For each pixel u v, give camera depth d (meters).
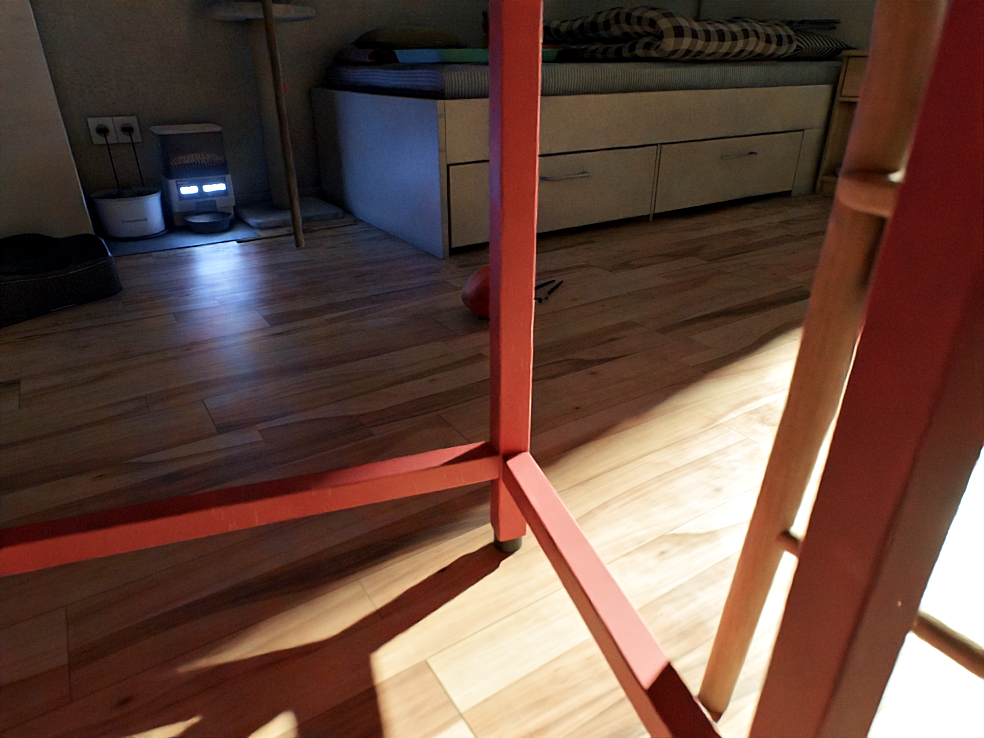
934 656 0.589
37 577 0.683
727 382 1.088
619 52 2.122
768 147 2.348
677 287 1.540
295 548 0.722
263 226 2.084
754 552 0.455
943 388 0.187
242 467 0.866
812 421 0.394
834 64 2.470
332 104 2.170
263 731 0.525
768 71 2.264
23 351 1.214
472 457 0.648
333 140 2.243
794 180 2.512
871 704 0.260
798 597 0.257
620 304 1.435
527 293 0.581
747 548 0.461
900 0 0.299
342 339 1.261
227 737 0.521
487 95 1.701
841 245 0.349
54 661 0.587
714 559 0.704
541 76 1.769
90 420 0.980
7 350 1.219
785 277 1.608
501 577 0.681
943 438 0.198
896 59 0.306
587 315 1.374
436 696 0.554
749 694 0.554
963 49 0.168
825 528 0.238
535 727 0.528
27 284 1.347
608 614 0.464
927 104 0.179
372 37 2.102
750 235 1.990
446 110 1.605
